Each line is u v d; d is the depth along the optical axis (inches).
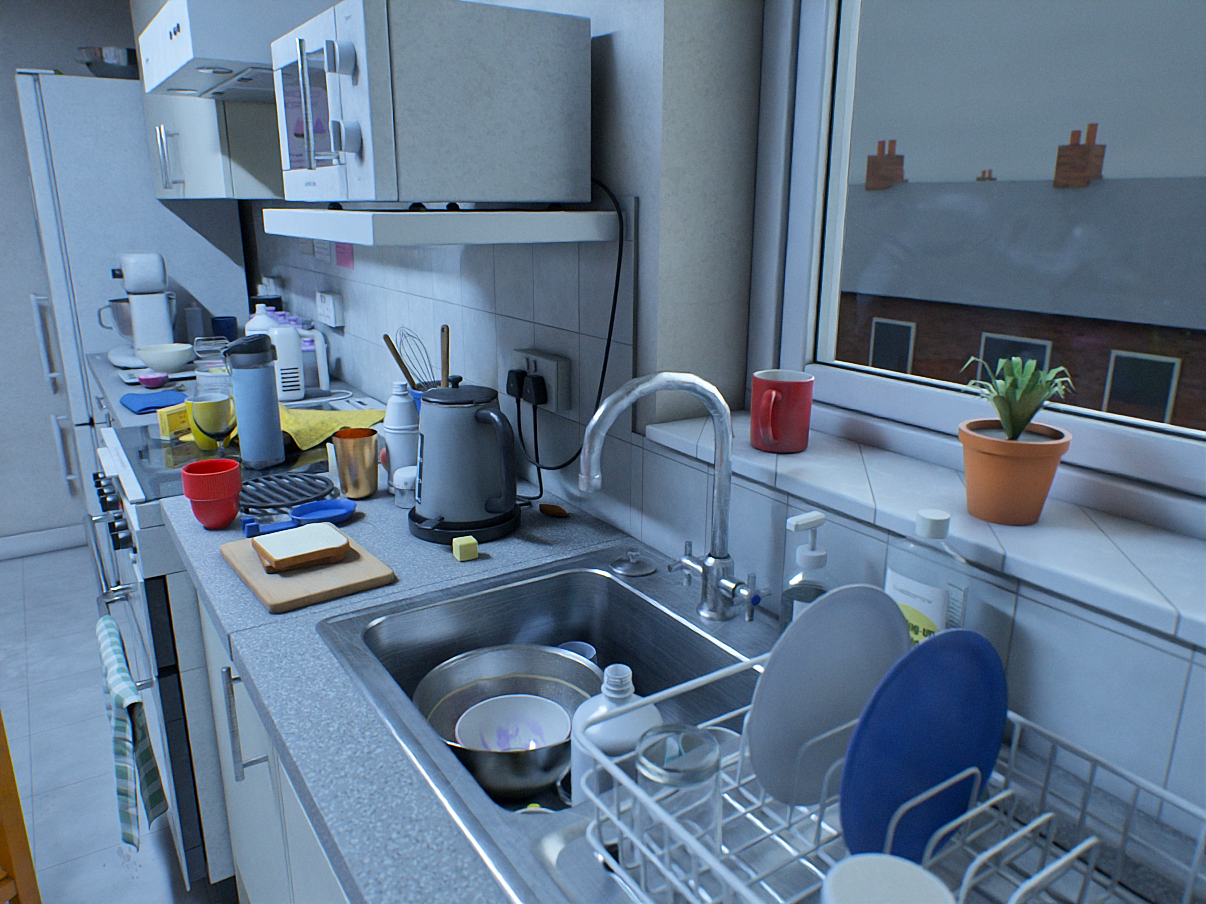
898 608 28.99
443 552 51.38
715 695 41.24
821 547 38.03
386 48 42.31
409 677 44.46
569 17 47.04
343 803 29.95
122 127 114.68
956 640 25.06
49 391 139.23
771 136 48.63
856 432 46.64
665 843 23.03
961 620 32.22
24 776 87.92
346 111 45.35
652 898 26.10
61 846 78.40
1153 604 27.86
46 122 110.27
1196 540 33.05
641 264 49.31
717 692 41.10
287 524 55.01
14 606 124.74
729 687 40.34
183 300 123.38
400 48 42.63
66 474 139.32
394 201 45.05
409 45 42.83
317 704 35.84
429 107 44.06
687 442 46.90
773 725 27.20
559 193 49.14
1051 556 31.53
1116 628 29.41
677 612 43.71
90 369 113.50
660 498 50.64
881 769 24.76
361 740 33.45
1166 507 34.10
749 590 40.99
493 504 52.11
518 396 58.98
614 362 52.56
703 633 41.73
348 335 95.94
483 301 66.37
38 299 131.86
